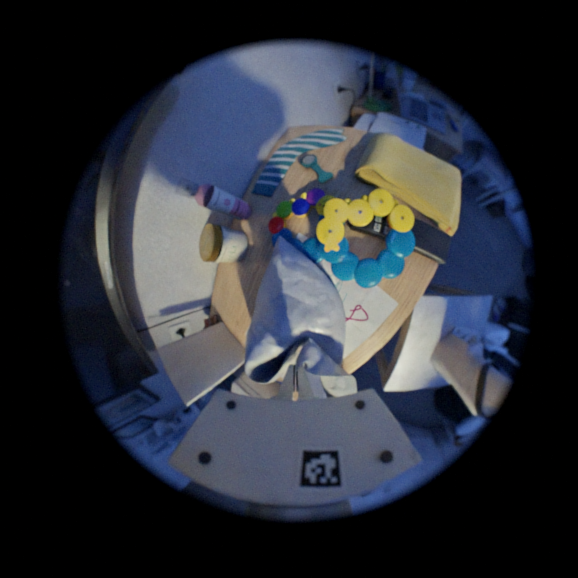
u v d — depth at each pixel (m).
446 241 0.082
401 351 0.244
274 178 0.199
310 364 0.122
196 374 0.160
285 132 0.174
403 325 0.271
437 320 0.189
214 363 0.210
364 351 0.169
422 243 0.102
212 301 0.345
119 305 0.062
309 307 0.149
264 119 0.128
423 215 0.107
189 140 0.074
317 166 0.158
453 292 0.254
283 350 0.142
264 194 0.211
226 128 0.101
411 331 0.229
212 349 0.236
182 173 0.109
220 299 0.319
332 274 0.182
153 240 0.129
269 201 0.214
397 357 0.256
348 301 0.175
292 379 0.094
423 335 0.210
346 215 0.127
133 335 0.088
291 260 0.161
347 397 0.051
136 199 0.064
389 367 0.289
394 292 0.144
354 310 0.172
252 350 0.127
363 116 0.178
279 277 0.161
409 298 0.133
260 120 0.126
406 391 0.747
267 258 0.228
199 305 0.329
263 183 0.210
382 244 0.145
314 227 0.185
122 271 0.084
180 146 0.071
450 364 0.111
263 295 0.173
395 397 0.806
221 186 0.196
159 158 0.057
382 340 0.155
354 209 0.120
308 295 0.152
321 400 0.052
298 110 0.143
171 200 0.124
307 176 0.176
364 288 0.163
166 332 0.230
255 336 0.136
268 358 0.130
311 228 0.187
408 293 0.134
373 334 0.162
